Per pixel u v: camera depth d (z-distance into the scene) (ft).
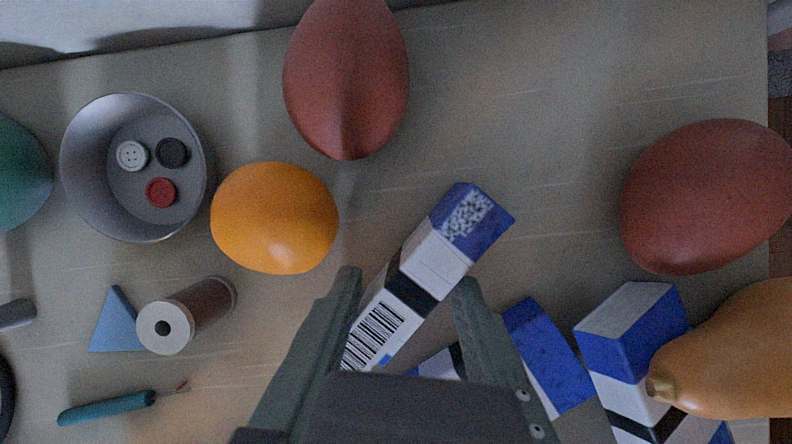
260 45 0.608
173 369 0.684
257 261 0.496
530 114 0.602
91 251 0.663
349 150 0.482
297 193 0.469
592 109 0.597
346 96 0.428
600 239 0.622
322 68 0.420
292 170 0.496
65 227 0.660
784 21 0.854
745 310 0.503
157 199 0.626
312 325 0.377
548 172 0.612
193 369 0.683
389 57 0.444
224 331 0.671
